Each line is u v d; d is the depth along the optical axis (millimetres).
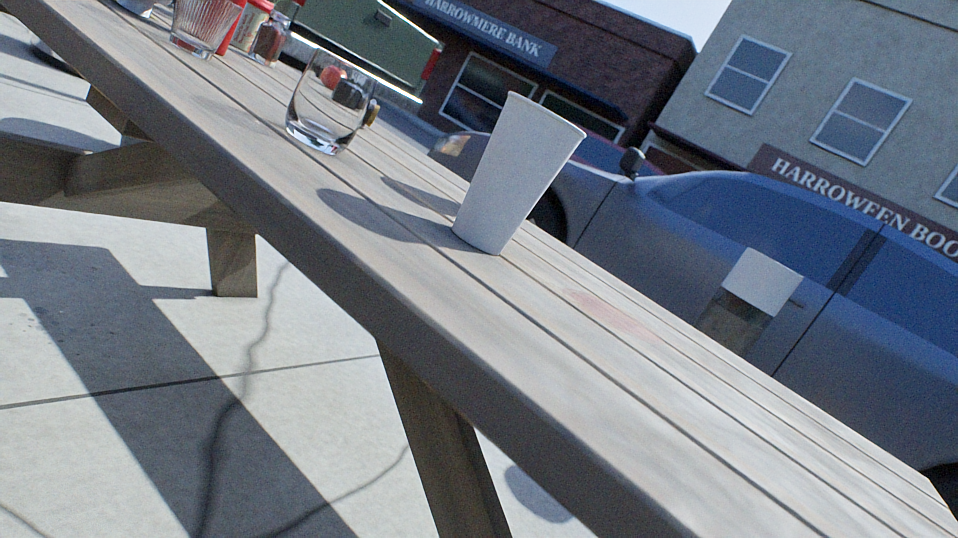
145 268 1790
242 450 1305
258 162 494
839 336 2884
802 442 606
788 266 3046
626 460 325
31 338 1280
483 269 566
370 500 1373
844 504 476
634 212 3397
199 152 491
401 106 6231
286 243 435
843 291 2931
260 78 998
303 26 4968
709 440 442
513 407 337
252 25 1239
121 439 1160
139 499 1060
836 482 528
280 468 1315
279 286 2163
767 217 3177
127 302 1583
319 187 524
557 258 888
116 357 1366
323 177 568
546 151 600
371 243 450
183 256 1987
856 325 2860
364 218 507
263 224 448
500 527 738
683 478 345
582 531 1726
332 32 5201
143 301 1626
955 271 2848
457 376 357
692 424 457
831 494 483
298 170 541
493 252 647
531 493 1770
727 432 489
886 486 625
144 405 1274
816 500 445
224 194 472
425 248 523
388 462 1541
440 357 363
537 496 1772
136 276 1723
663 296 3287
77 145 2380
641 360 564
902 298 2853
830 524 410
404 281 408
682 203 3344
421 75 6371
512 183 611
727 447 450
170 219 1531
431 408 778
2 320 1284
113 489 1051
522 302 528
